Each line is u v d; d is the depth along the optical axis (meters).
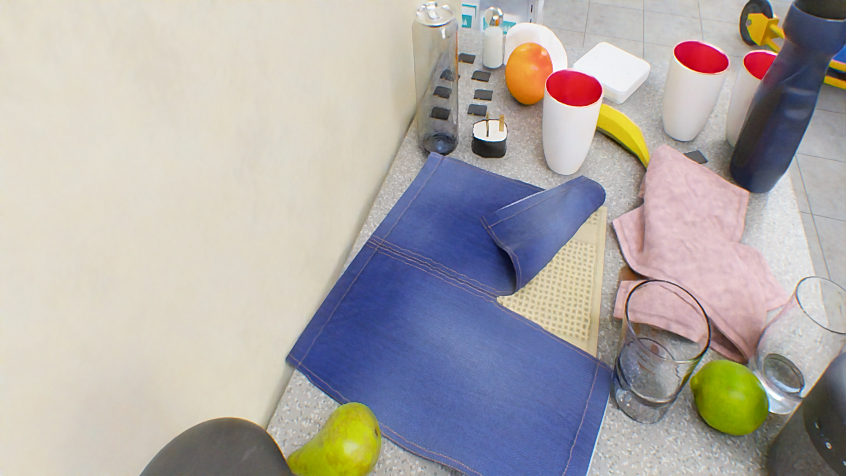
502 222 0.665
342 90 0.596
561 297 0.598
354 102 0.633
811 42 0.574
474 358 0.546
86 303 0.306
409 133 0.800
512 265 0.625
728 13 2.710
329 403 0.522
